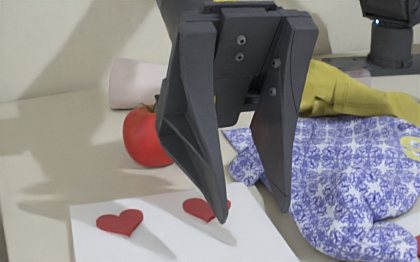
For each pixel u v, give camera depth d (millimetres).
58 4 689
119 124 615
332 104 614
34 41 692
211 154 336
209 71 330
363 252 354
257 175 477
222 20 336
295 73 353
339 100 595
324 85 675
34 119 630
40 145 563
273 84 365
